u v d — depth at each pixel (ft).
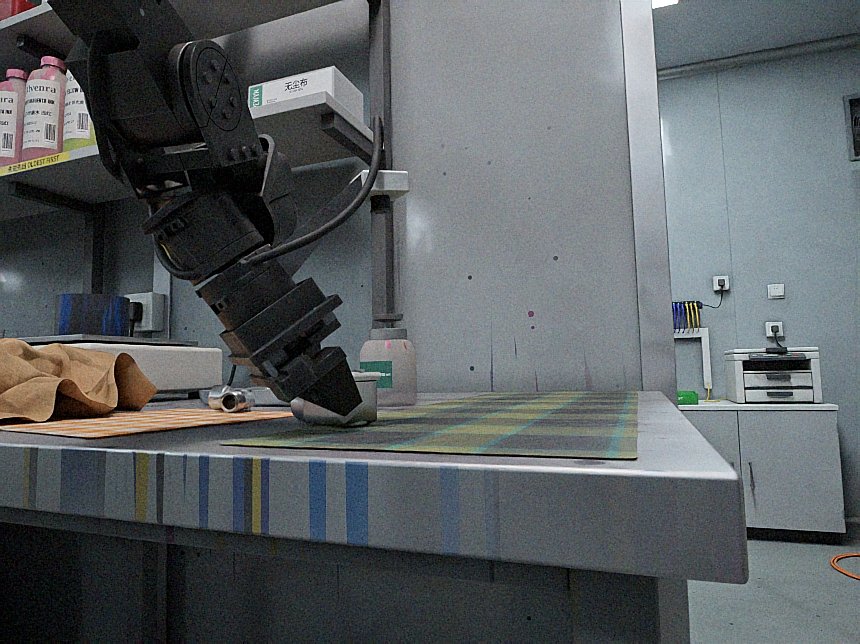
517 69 3.236
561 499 0.719
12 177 3.579
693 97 11.724
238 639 3.625
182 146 3.167
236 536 1.111
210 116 1.071
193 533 1.149
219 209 1.163
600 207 3.009
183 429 1.325
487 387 3.157
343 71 3.667
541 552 0.723
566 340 3.020
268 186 1.290
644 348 2.857
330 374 1.127
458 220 3.297
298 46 3.815
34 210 4.300
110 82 1.003
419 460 0.803
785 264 10.884
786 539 9.263
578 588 0.857
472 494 0.762
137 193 1.165
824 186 10.741
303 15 3.820
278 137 3.079
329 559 1.033
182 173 1.317
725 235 11.308
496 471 0.753
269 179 1.294
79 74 0.998
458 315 3.252
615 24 3.053
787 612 6.582
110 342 2.718
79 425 1.437
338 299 1.184
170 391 2.788
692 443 0.910
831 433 8.989
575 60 3.118
